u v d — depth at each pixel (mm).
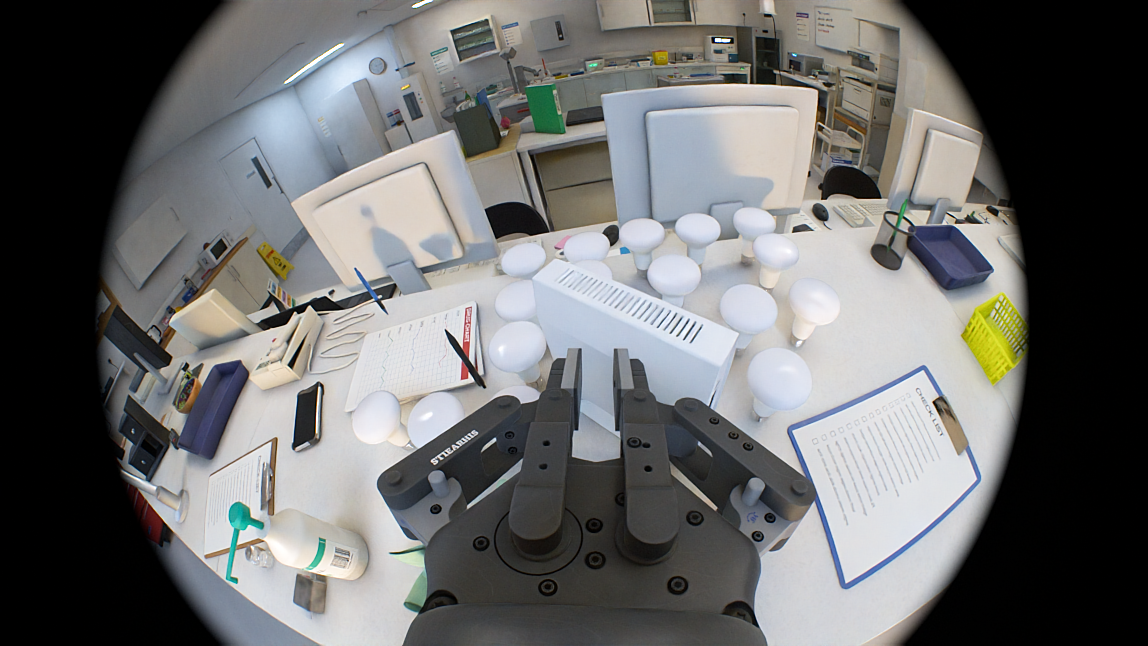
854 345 404
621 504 78
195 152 2202
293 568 330
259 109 3191
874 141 2343
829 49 2367
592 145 2094
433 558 64
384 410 383
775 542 69
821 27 2268
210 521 379
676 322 242
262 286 3180
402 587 315
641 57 4101
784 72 2983
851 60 1779
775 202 645
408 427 362
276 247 3916
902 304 419
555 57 4142
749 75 3670
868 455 293
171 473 484
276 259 3614
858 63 1772
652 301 261
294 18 1405
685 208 668
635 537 61
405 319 674
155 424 543
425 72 4164
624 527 69
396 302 726
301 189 4403
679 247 644
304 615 275
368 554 349
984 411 232
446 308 666
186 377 733
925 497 219
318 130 4570
